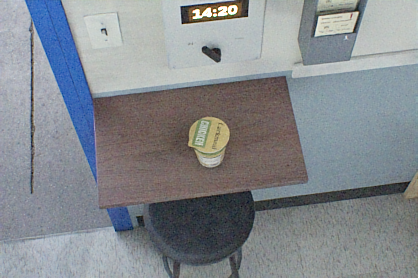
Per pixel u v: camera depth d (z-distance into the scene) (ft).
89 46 4.945
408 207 8.290
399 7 5.025
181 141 5.343
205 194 5.149
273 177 5.176
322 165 7.362
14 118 9.003
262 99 5.526
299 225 8.195
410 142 7.140
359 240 8.089
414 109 6.492
